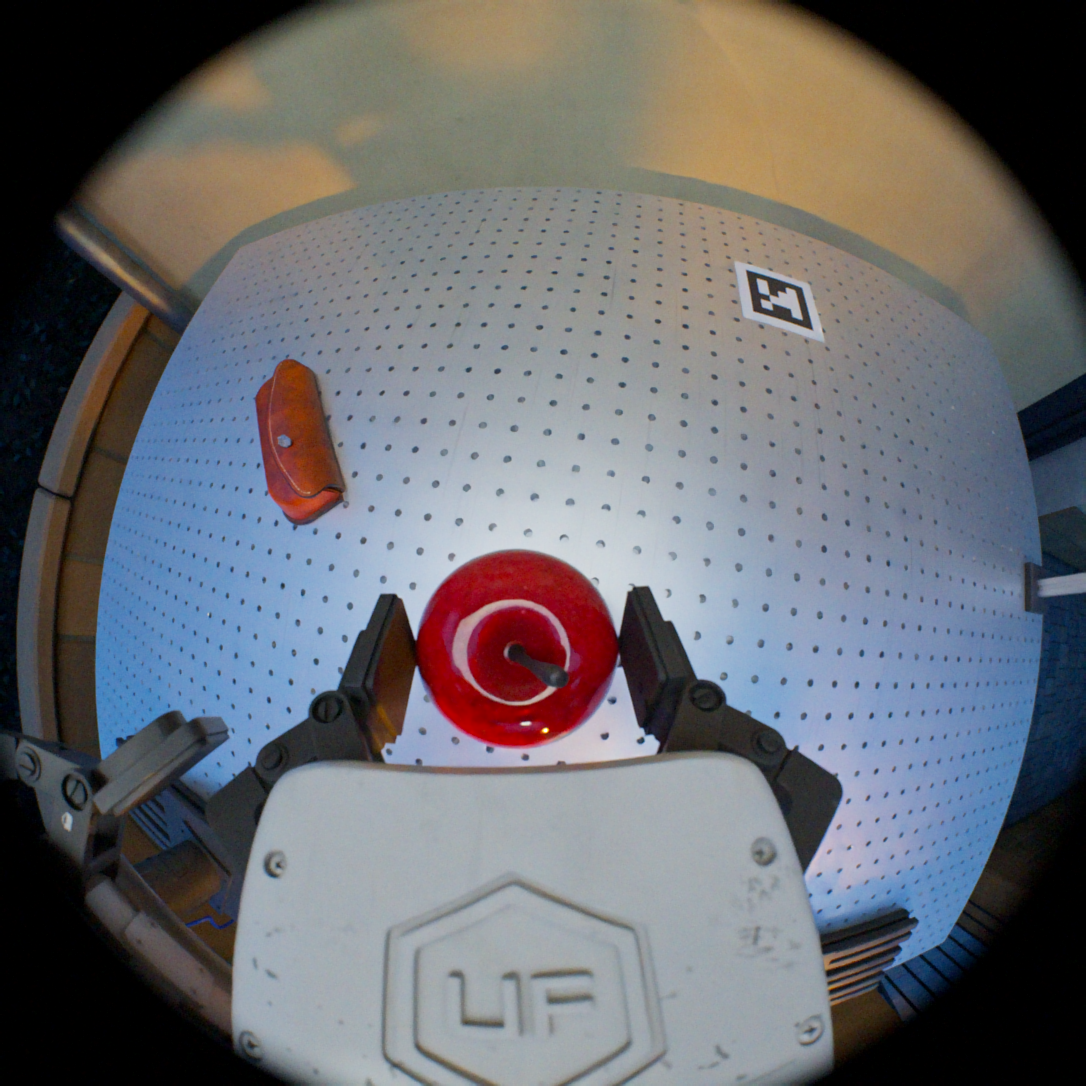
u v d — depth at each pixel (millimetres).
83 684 494
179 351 344
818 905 181
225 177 301
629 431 263
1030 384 334
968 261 237
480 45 179
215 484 288
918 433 247
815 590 234
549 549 253
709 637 235
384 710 92
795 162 266
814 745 214
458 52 187
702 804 51
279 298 331
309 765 55
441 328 293
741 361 273
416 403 280
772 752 74
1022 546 214
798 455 252
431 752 234
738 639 234
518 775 57
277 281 340
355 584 258
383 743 92
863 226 309
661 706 93
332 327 307
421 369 286
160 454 309
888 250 323
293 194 394
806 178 282
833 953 137
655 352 274
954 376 255
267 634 257
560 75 225
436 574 255
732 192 358
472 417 274
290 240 360
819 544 239
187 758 52
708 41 137
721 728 77
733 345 272
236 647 257
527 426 269
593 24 144
